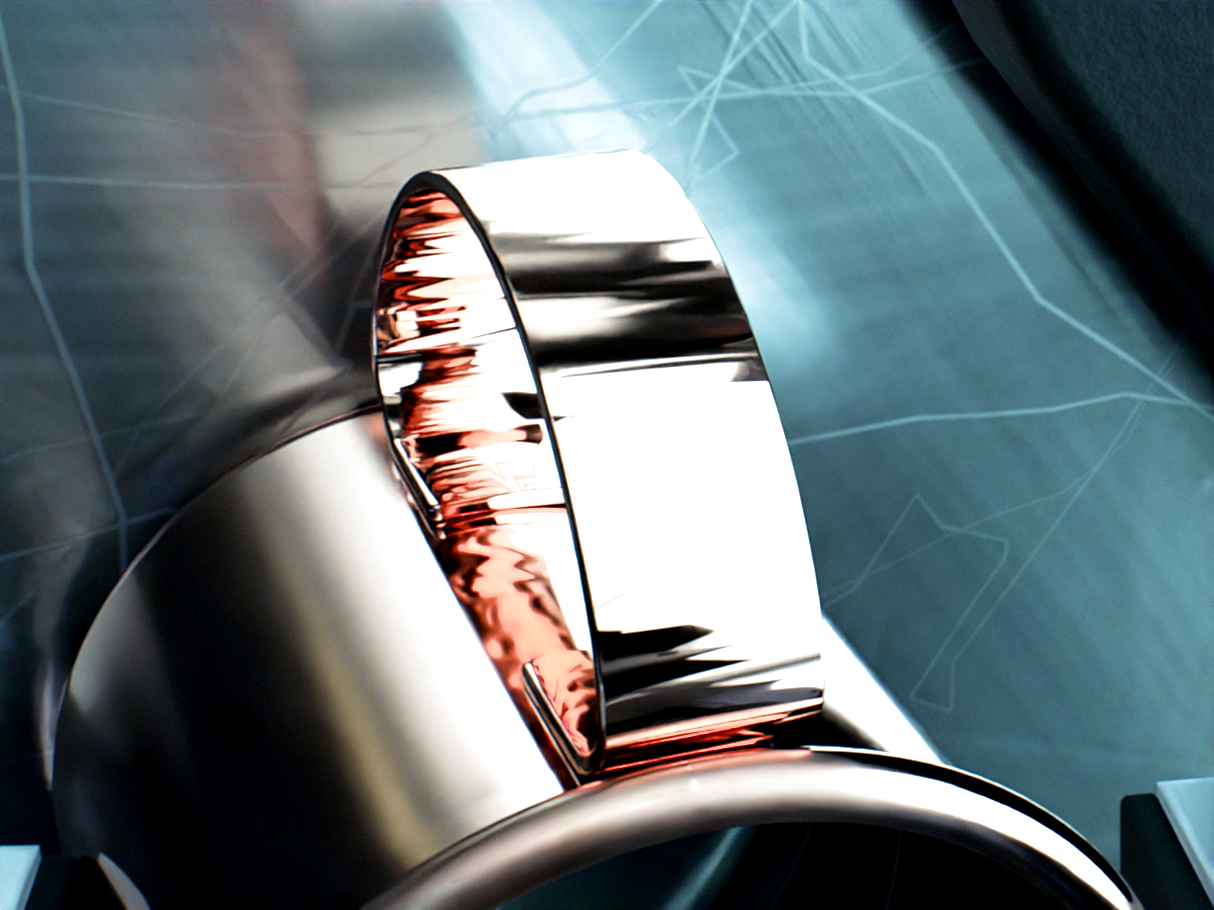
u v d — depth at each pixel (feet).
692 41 0.463
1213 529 0.562
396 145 0.443
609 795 0.336
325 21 0.429
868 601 0.525
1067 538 0.543
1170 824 0.443
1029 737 0.558
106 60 0.412
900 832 0.473
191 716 0.393
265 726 0.380
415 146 0.444
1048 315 0.521
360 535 0.412
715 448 0.350
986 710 0.549
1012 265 0.513
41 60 0.406
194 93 0.421
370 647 0.385
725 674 0.345
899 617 0.530
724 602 0.345
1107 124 0.469
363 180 0.442
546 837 0.331
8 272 0.415
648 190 0.379
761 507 0.350
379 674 0.379
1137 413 0.541
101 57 0.411
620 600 0.338
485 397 0.441
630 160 0.390
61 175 0.414
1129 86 0.468
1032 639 0.548
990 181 0.504
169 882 0.373
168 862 0.376
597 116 0.459
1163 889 0.421
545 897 0.508
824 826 0.500
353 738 0.369
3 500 0.428
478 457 0.427
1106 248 0.522
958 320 0.511
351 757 0.365
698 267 0.366
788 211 0.485
